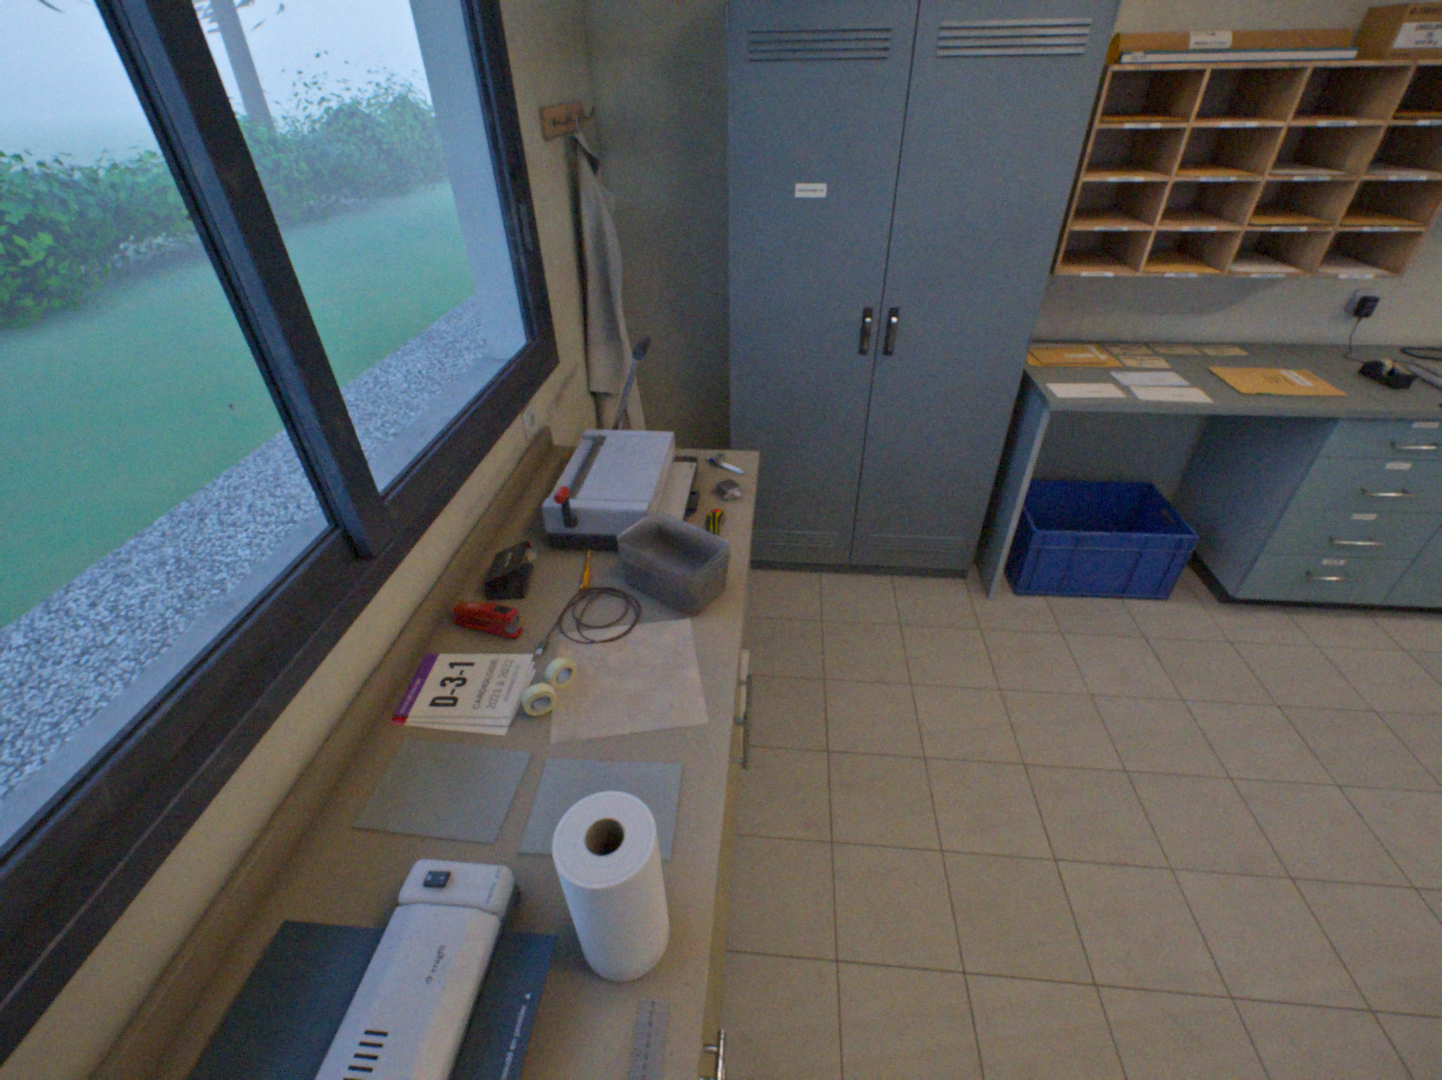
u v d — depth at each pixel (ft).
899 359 7.305
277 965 2.555
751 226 6.646
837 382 7.526
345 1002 2.449
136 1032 2.317
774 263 6.833
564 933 2.744
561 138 6.433
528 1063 2.387
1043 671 7.692
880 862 5.884
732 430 8.003
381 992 2.333
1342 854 5.879
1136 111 7.009
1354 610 8.459
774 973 5.178
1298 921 5.430
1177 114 6.358
